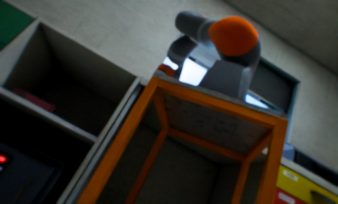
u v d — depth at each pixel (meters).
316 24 1.944
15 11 0.885
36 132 1.215
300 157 1.144
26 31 0.871
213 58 2.006
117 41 1.594
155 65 1.626
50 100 1.297
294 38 2.153
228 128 0.661
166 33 1.763
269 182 0.426
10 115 1.083
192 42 1.217
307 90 2.071
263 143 0.591
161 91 0.585
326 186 1.083
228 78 0.621
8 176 0.749
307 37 2.085
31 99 0.896
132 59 1.582
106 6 1.669
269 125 0.499
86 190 0.442
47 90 1.311
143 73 1.571
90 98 1.378
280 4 1.929
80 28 1.535
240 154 0.796
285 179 1.024
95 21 1.593
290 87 2.150
